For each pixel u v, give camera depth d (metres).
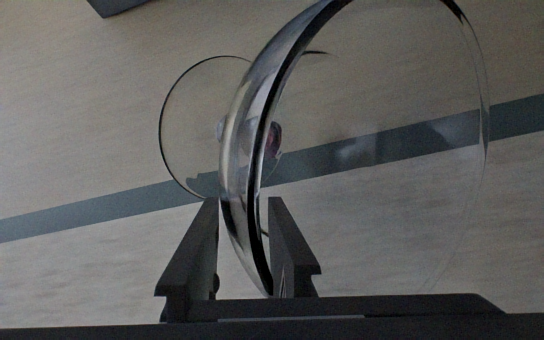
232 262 0.251
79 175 0.351
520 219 0.203
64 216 0.332
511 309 0.185
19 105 0.455
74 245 0.310
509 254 0.197
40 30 0.537
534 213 0.202
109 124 0.373
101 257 0.294
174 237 0.278
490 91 0.245
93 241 0.305
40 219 0.341
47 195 0.354
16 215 0.356
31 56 0.507
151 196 0.306
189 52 0.383
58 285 0.296
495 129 0.231
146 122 0.354
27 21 0.569
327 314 0.061
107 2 0.456
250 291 0.237
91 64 0.441
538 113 0.227
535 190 0.207
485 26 0.271
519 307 0.184
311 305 0.064
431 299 0.067
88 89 0.417
